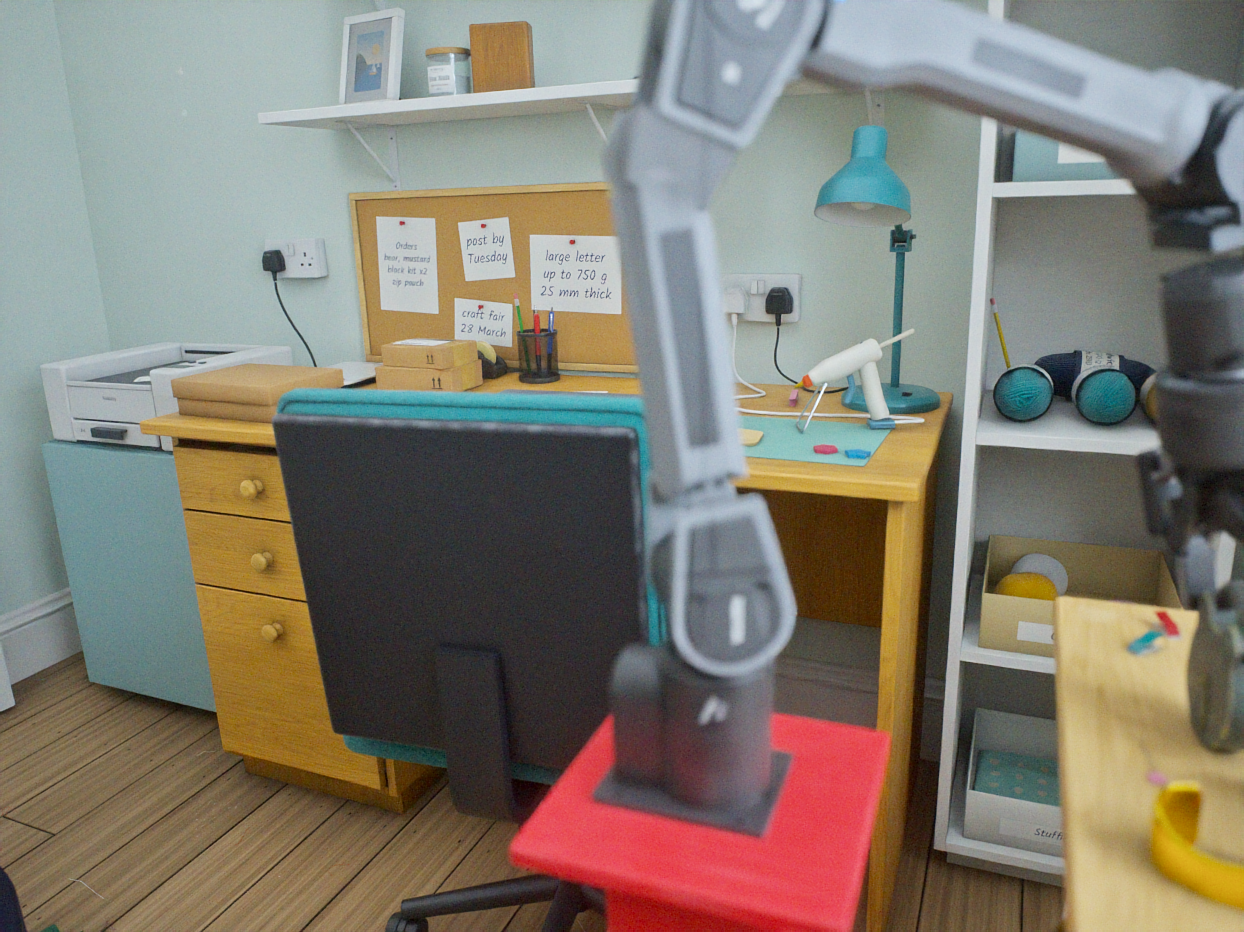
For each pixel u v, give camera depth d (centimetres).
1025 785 162.0
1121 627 74.0
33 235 223.7
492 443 90.5
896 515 117.1
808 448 129.2
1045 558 152.0
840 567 173.5
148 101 219.6
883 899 132.3
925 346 165.8
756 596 46.4
